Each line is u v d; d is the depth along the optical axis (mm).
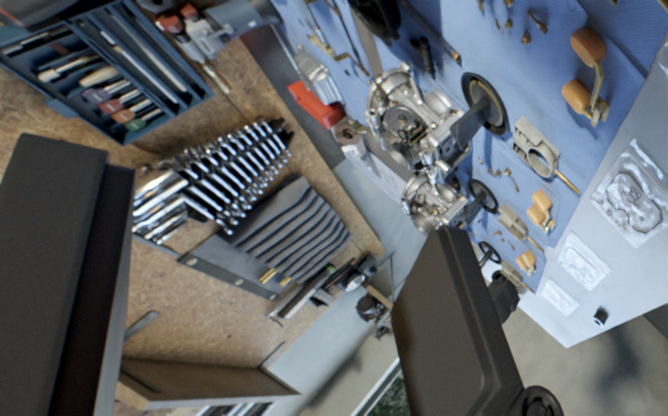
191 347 837
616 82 286
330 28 492
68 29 399
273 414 1474
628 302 585
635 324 2731
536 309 966
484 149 490
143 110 500
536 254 663
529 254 663
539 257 666
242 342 986
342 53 504
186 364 840
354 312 1587
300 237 909
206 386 816
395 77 414
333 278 1170
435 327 70
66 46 410
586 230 491
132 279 629
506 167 489
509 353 65
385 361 1930
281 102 680
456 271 69
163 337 754
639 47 254
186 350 829
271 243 828
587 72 296
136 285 641
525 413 64
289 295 1048
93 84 443
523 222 590
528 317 2357
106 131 483
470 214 564
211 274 762
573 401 2356
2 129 406
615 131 325
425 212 612
